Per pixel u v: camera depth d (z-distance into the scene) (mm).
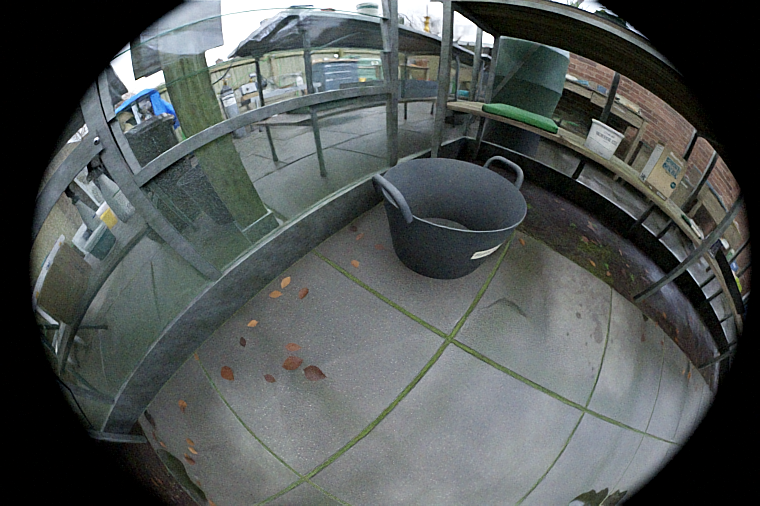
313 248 571
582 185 678
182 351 318
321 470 216
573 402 271
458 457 237
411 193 546
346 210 586
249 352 373
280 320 429
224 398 293
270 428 267
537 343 382
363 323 430
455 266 426
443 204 598
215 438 216
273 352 379
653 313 362
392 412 311
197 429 216
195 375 312
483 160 961
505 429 266
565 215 687
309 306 454
